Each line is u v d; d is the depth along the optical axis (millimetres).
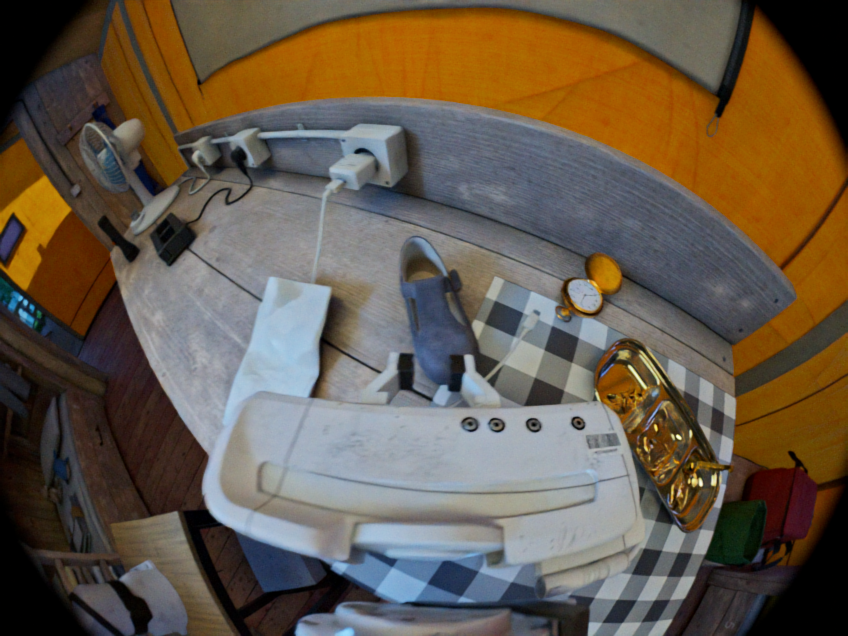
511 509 81
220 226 407
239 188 471
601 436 100
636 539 64
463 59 243
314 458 96
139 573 135
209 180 535
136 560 175
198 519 303
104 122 496
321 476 92
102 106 413
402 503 85
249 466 87
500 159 263
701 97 109
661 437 190
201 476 900
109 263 1554
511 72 233
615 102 193
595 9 105
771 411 265
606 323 264
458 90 289
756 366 264
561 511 75
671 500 150
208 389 254
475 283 300
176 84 416
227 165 541
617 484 79
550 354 251
